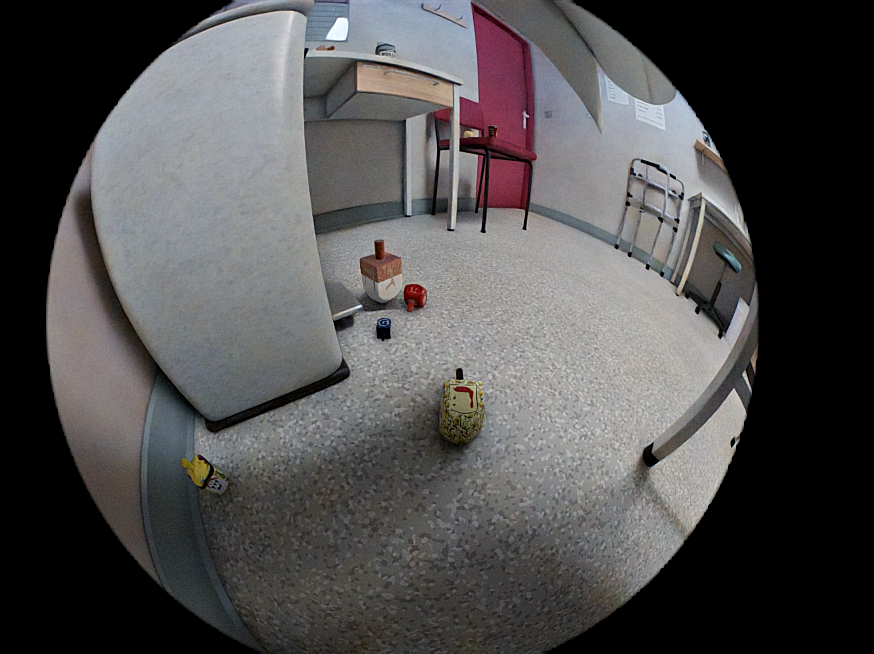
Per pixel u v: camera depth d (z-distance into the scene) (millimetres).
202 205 119
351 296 439
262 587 75
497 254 762
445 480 212
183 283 138
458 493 197
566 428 241
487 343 395
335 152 855
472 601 84
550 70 767
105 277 88
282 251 191
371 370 352
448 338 409
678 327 388
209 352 186
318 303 250
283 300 218
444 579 113
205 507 134
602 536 94
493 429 261
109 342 92
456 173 819
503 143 727
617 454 180
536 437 241
